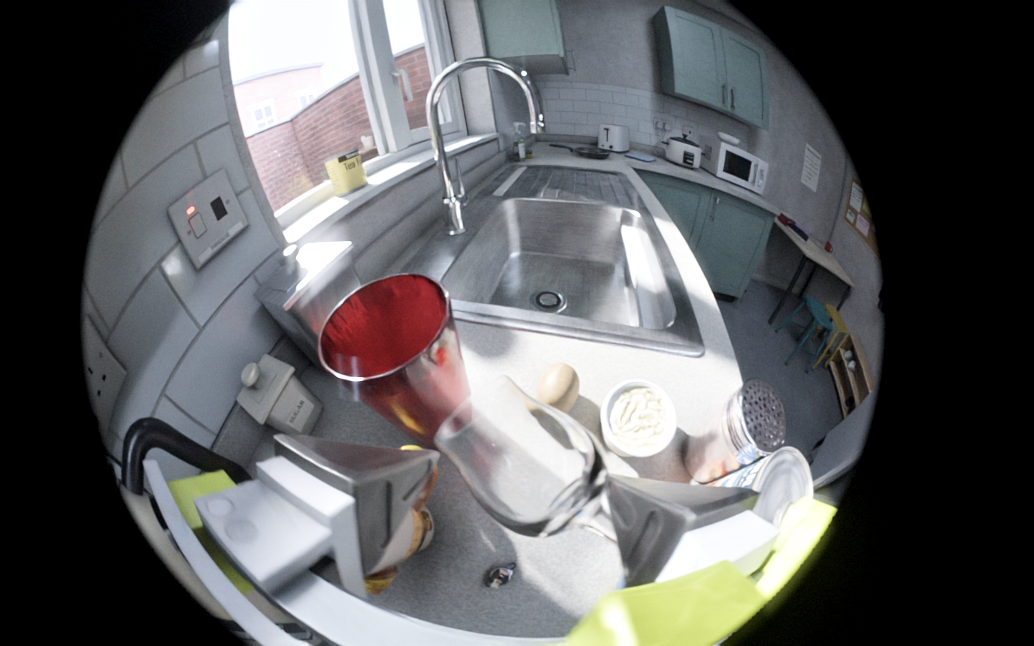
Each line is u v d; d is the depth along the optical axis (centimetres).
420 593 11.9
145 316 8.1
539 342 30.0
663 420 17.4
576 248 68.5
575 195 65.0
